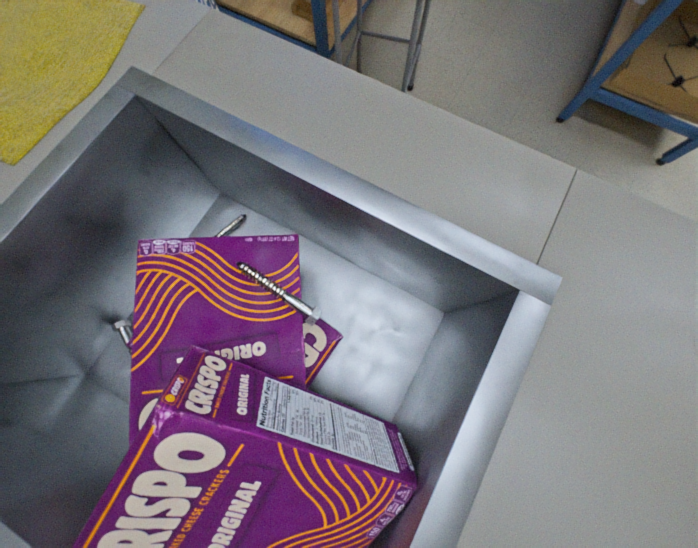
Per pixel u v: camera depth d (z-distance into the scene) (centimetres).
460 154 26.8
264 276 27.5
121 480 17.0
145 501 17.6
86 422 32.2
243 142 27.0
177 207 40.5
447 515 19.5
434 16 151.9
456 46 146.8
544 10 152.3
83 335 36.9
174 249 27.3
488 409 21.1
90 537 18.0
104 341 40.6
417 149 27.0
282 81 29.1
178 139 34.1
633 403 21.4
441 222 24.8
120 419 35.7
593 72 119.8
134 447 16.6
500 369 21.8
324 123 27.8
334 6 89.1
